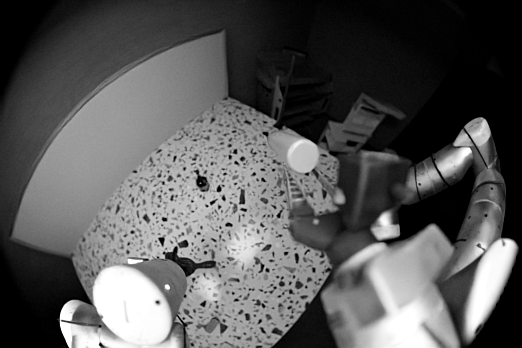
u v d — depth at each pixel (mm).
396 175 90
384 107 914
